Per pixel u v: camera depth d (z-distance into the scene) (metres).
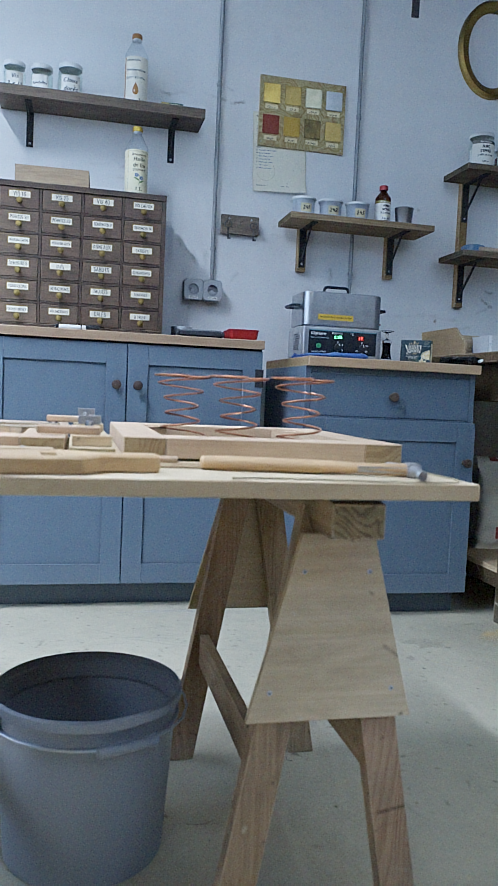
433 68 2.971
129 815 1.082
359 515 0.916
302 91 2.849
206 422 2.486
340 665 0.996
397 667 1.015
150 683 1.274
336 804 1.332
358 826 1.266
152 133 2.749
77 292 2.527
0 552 2.370
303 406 2.399
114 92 2.709
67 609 2.423
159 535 2.479
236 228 2.821
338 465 0.975
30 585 2.462
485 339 2.656
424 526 2.501
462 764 1.501
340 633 0.993
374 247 2.971
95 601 2.513
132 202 2.546
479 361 2.459
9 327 2.311
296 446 1.106
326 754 1.517
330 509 0.916
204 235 2.819
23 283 2.486
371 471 0.979
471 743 1.596
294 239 2.896
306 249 2.910
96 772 1.046
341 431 2.405
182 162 2.781
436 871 1.154
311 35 2.853
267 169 2.853
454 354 2.753
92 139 2.704
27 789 1.057
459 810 1.331
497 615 2.477
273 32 2.820
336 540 0.982
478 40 3.004
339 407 2.420
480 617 2.547
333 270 2.940
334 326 2.616
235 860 0.994
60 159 2.685
